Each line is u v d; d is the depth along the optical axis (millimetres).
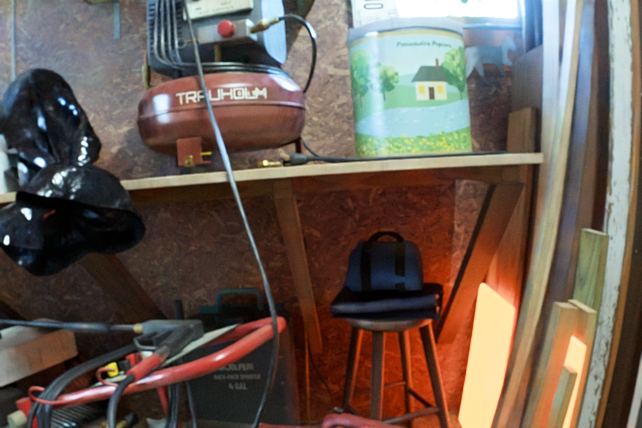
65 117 1011
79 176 797
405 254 1251
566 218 938
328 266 1631
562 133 915
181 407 1713
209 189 1595
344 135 1579
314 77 1561
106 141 1608
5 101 1065
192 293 1659
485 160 886
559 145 919
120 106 1593
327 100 1568
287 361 1471
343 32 1540
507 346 1274
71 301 1681
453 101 946
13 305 1695
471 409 1484
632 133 796
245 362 1464
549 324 873
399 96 934
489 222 1029
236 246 1634
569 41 904
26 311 1695
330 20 1537
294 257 1124
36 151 907
